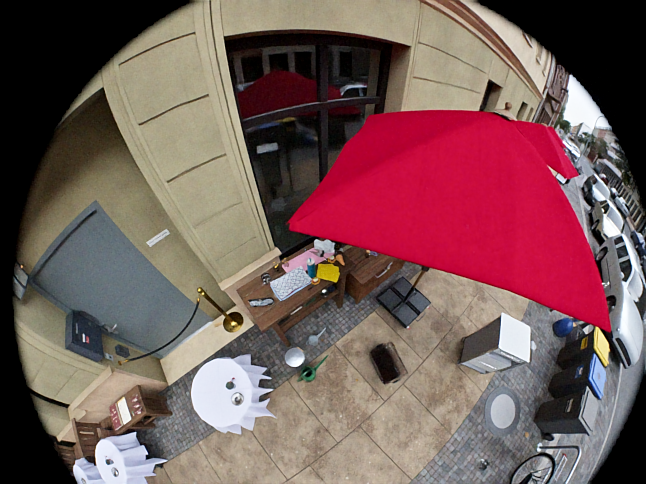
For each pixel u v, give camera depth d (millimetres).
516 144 700
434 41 1053
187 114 733
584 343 1817
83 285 1055
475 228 717
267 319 1743
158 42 311
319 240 2214
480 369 2252
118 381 1445
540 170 674
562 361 2156
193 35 402
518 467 1550
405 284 2848
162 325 2055
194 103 713
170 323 2136
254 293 1870
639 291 1600
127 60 273
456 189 738
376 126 1336
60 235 696
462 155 737
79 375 1016
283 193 3613
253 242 1760
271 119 1242
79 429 1000
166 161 837
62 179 520
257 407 1726
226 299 2583
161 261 1573
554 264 655
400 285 2838
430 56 1206
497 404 2090
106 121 562
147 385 1842
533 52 1574
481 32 974
